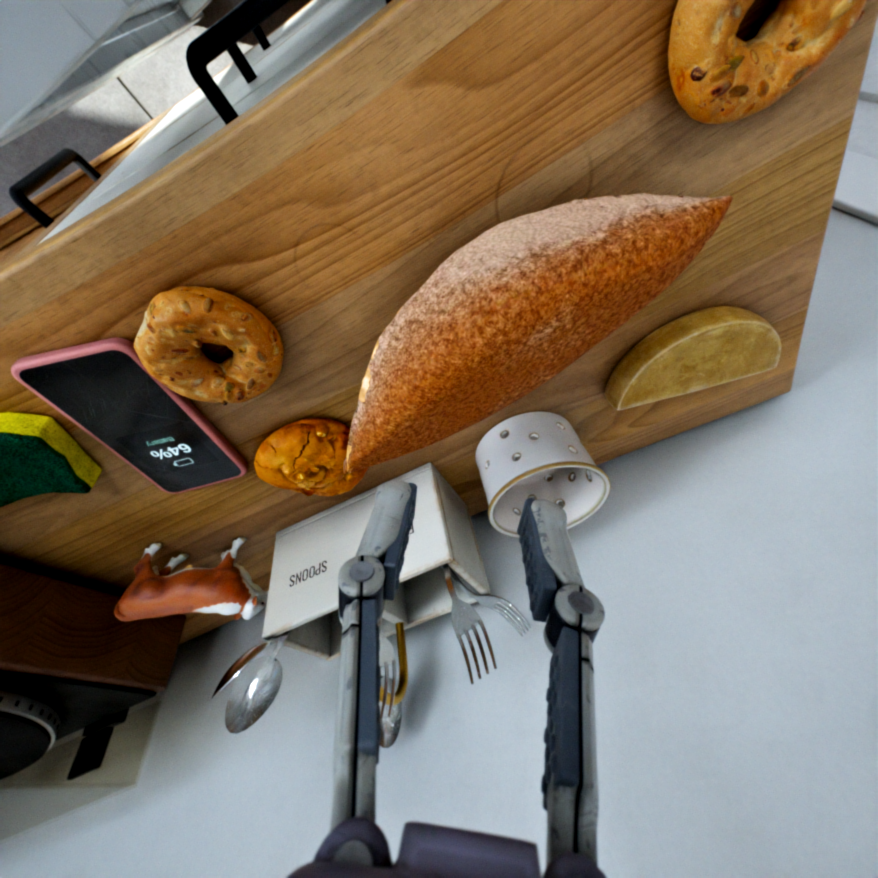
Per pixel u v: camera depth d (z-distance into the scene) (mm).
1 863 589
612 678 409
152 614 439
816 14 235
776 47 247
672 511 469
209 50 295
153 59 817
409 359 265
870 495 413
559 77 250
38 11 256
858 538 398
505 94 250
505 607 444
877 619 366
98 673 456
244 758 523
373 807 80
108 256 275
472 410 306
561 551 126
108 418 343
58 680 434
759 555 418
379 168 263
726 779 349
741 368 397
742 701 368
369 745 84
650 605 428
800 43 243
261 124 242
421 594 481
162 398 337
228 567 469
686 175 299
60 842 569
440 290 264
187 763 552
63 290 286
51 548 452
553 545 128
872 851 309
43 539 441
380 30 226
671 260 264
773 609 392
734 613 400
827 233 597
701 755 361
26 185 454
